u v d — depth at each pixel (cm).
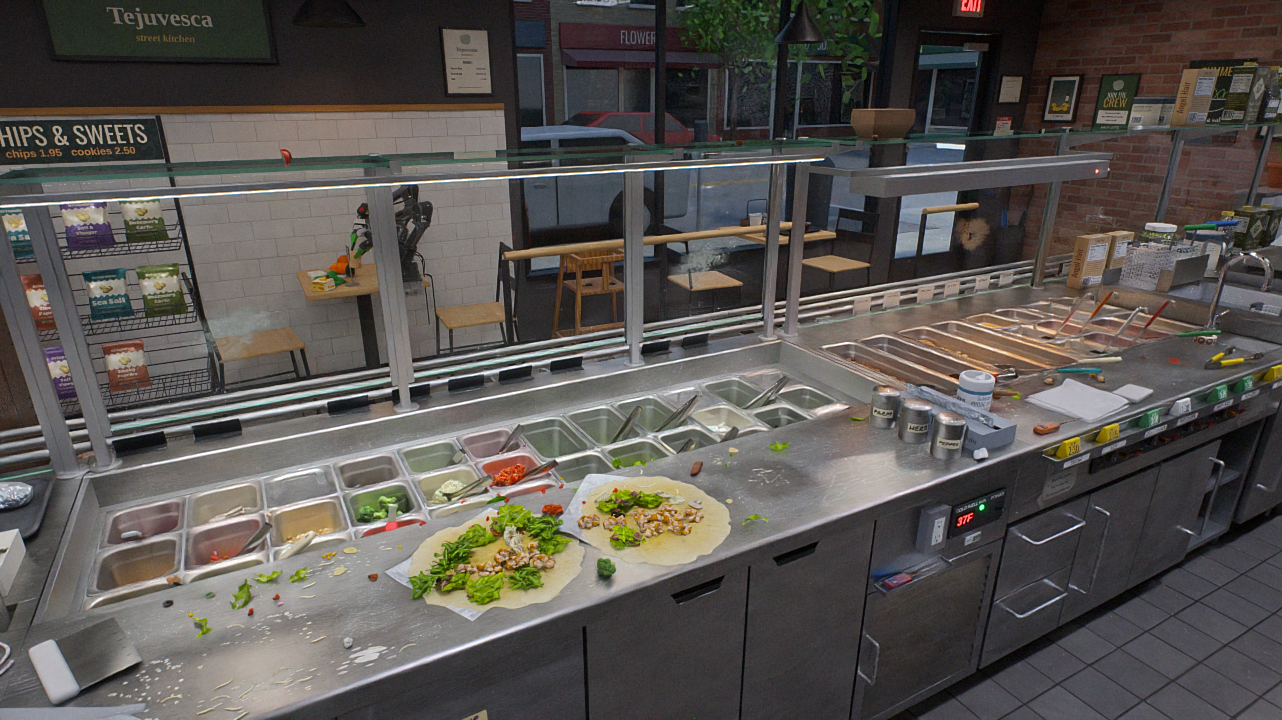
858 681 178.5
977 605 195.9
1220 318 258.9
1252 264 298.7
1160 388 214.1
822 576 158.4
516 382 220.7
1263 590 257.0
